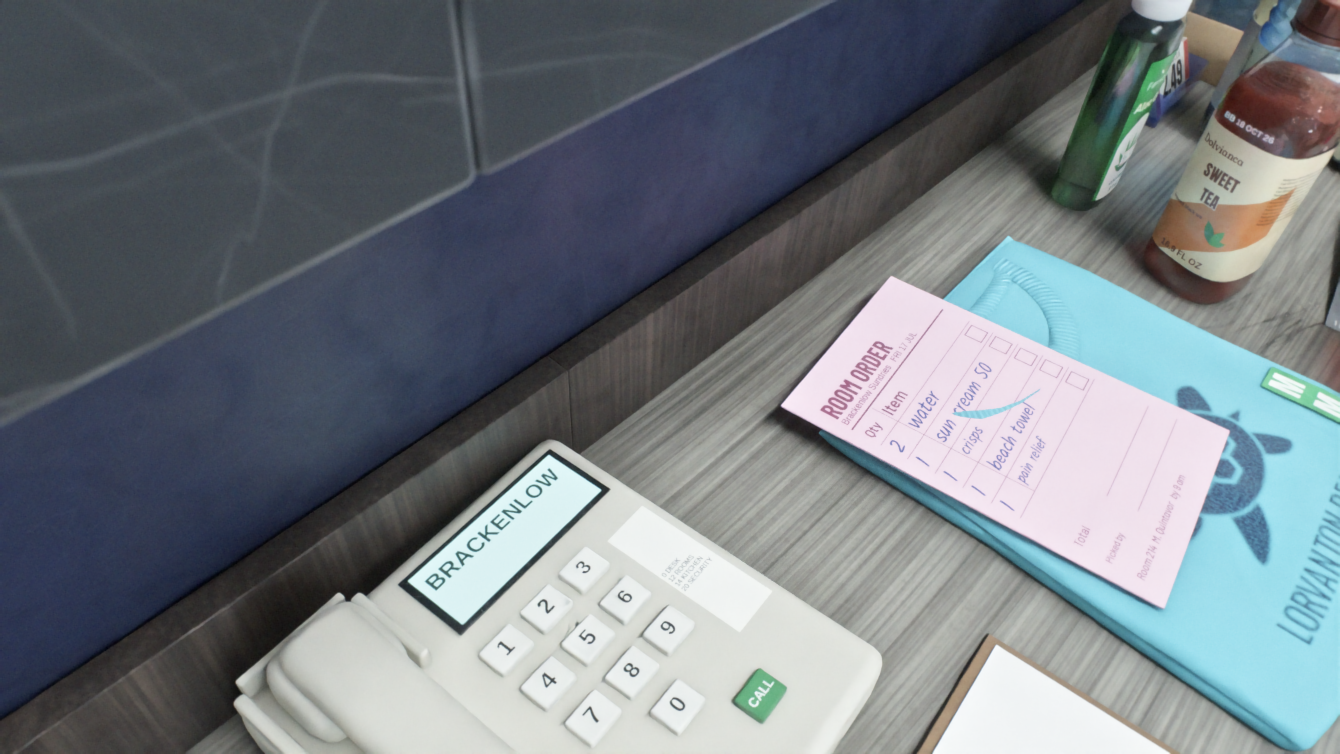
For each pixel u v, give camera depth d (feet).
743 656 1.323
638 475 1.693
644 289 1.697
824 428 1.697
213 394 1.098
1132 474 1.665
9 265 0.180
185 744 1.303
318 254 0.235
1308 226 2.339
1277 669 1.439
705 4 0.298
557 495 1.485
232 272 0.219
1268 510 1.640
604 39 0.272
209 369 1.076
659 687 1.284
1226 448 1.733
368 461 1.373
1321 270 2.219
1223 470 1.696
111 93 0.178
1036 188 2.380
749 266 1.827
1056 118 2.620
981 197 2.338
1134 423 1.749
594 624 1.329
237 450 1.172
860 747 1.377
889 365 1.815
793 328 1.976
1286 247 2.274
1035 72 2.471
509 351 1.491
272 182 0.214
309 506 1.328
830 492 1.691
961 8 2.067
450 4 0.226
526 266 1.411
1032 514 1.593
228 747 1.324
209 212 0.206
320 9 0.201
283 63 0.201
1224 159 1.899
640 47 0.286
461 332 1.379
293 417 1.215
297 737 1.209
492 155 0.263
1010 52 2.381
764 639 1.342
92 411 0.990
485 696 1.261
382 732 1.079
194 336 1.037
